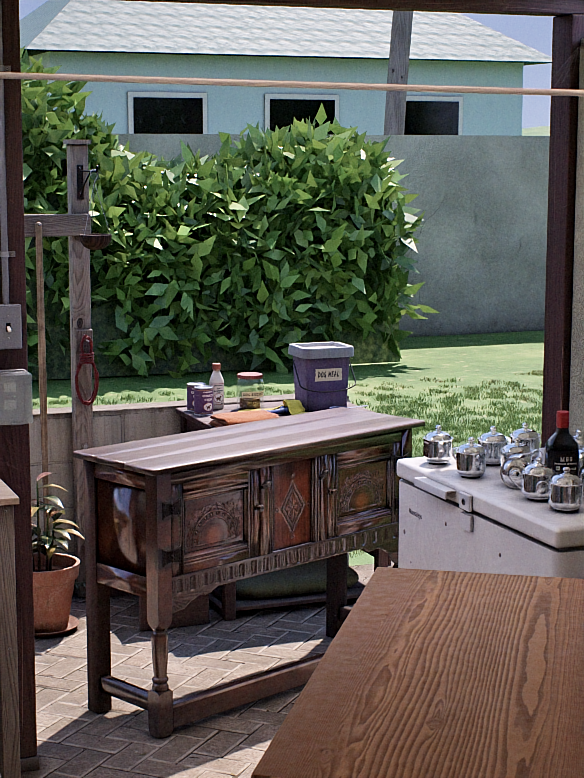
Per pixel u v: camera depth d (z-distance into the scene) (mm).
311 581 6145
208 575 4846
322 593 6185
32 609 4474
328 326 12840
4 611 3974
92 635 4974
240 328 12382
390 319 12861
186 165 12781
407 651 2534
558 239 4980
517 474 4327
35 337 11779
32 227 5963
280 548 5073
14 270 4314
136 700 4859
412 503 4703
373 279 12977
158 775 4518
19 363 4357
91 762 4608
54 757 4656
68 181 6054
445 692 2345
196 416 6167
